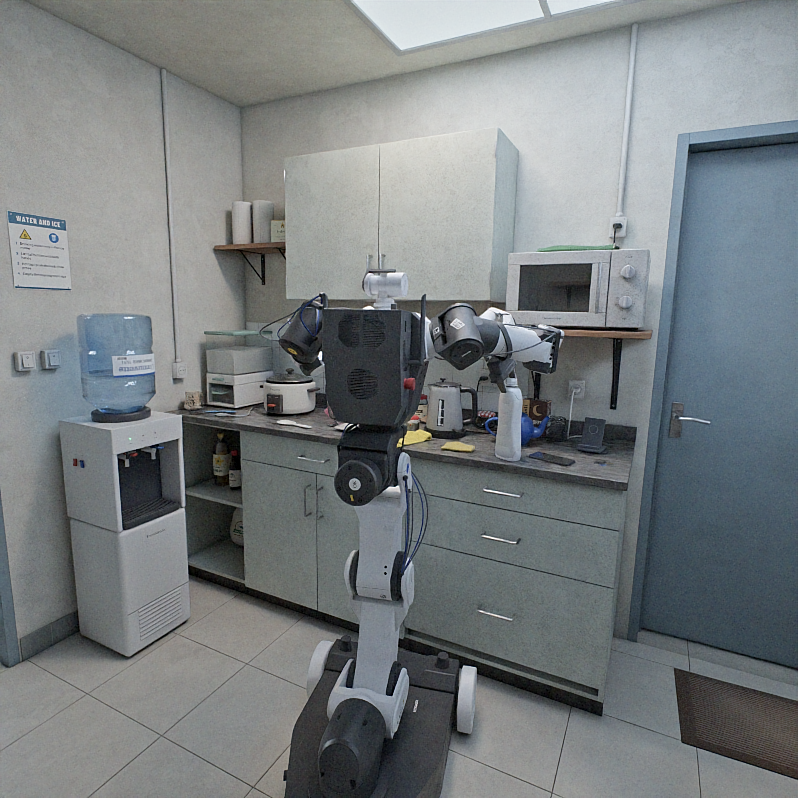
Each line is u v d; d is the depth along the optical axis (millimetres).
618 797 1505
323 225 2275
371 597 1559
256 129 2757
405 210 2089
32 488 2010
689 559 2185
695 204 2000
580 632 1735
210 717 1772
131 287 2310
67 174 2021
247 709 1811
